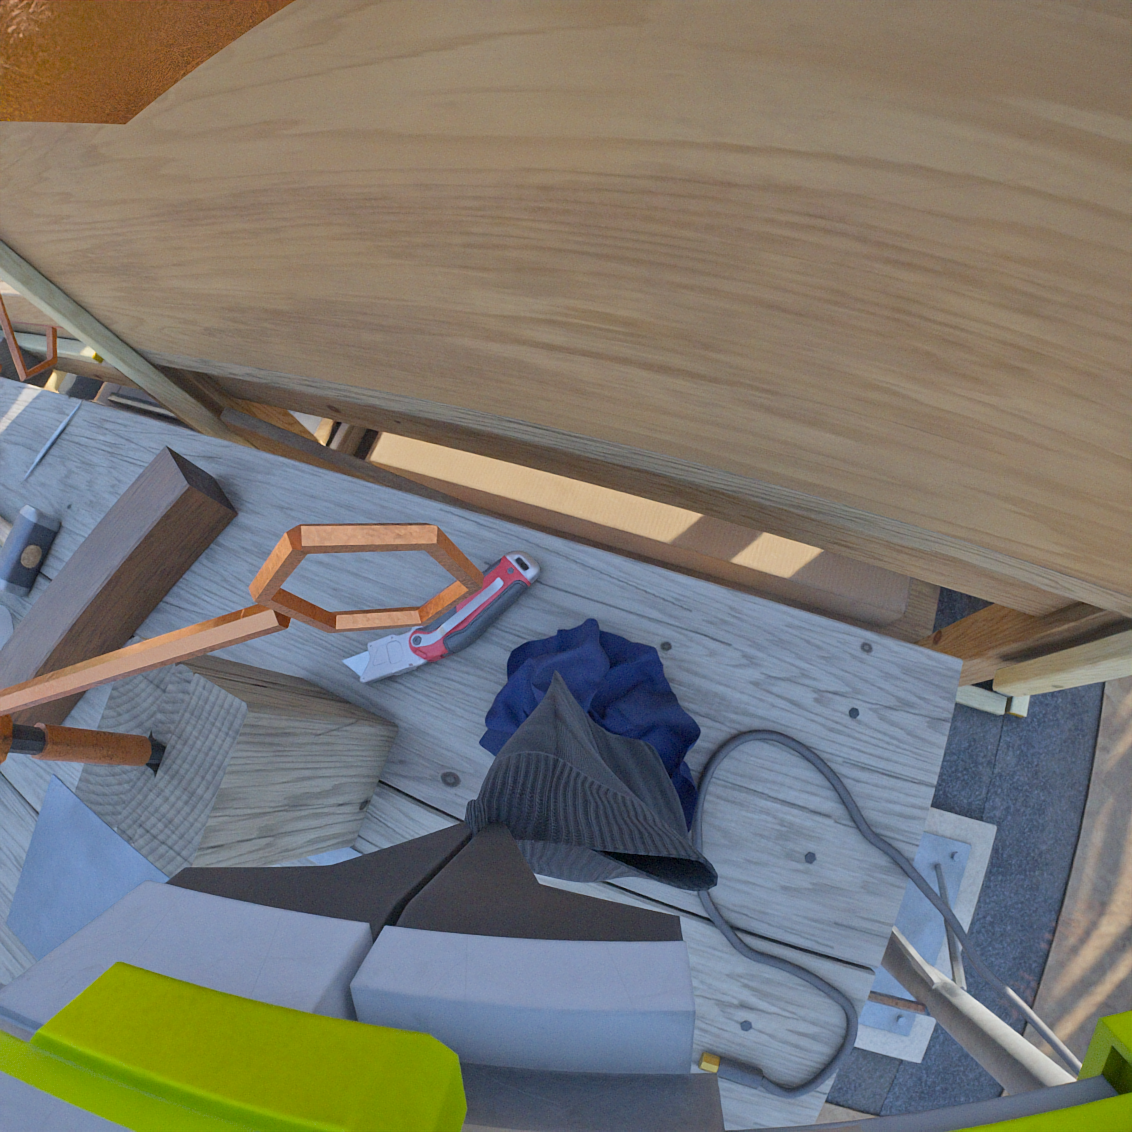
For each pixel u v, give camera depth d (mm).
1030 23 105
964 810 993
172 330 548
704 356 317
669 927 65
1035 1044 792
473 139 223
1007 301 193
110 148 281
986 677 698
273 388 729
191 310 485
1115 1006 774
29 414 652
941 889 820
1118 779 922
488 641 419
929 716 343
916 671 354
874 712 352
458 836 108
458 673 415
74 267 466
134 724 262
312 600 458
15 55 80
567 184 233
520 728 169
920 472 331
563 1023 50
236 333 505
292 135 245
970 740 1035
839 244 209
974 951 281
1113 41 97
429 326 390
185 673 266
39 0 77
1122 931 821
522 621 419
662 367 342
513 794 124
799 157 180
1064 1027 788
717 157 194
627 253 262
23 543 516
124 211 349
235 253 369
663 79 170
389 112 219
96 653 461
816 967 306
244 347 532
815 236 210
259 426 802
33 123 268
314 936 60
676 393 363
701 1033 306
